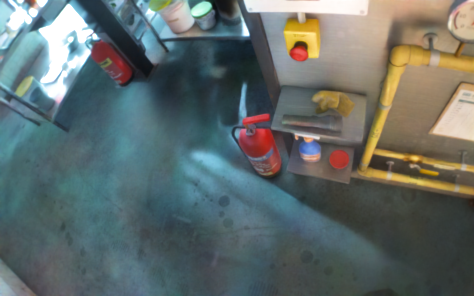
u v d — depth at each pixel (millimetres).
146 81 2112
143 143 1855
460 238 1050
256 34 627
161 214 1586
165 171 1703
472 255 998
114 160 1877
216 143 1676
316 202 1355
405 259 1105
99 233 1661
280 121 760
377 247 1172
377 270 1128
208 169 1618
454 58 413
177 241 1485
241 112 1717
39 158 2200
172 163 1712
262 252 1330
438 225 1113
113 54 1736
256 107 1700
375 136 759
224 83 1860
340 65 644
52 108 2072
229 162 1596
